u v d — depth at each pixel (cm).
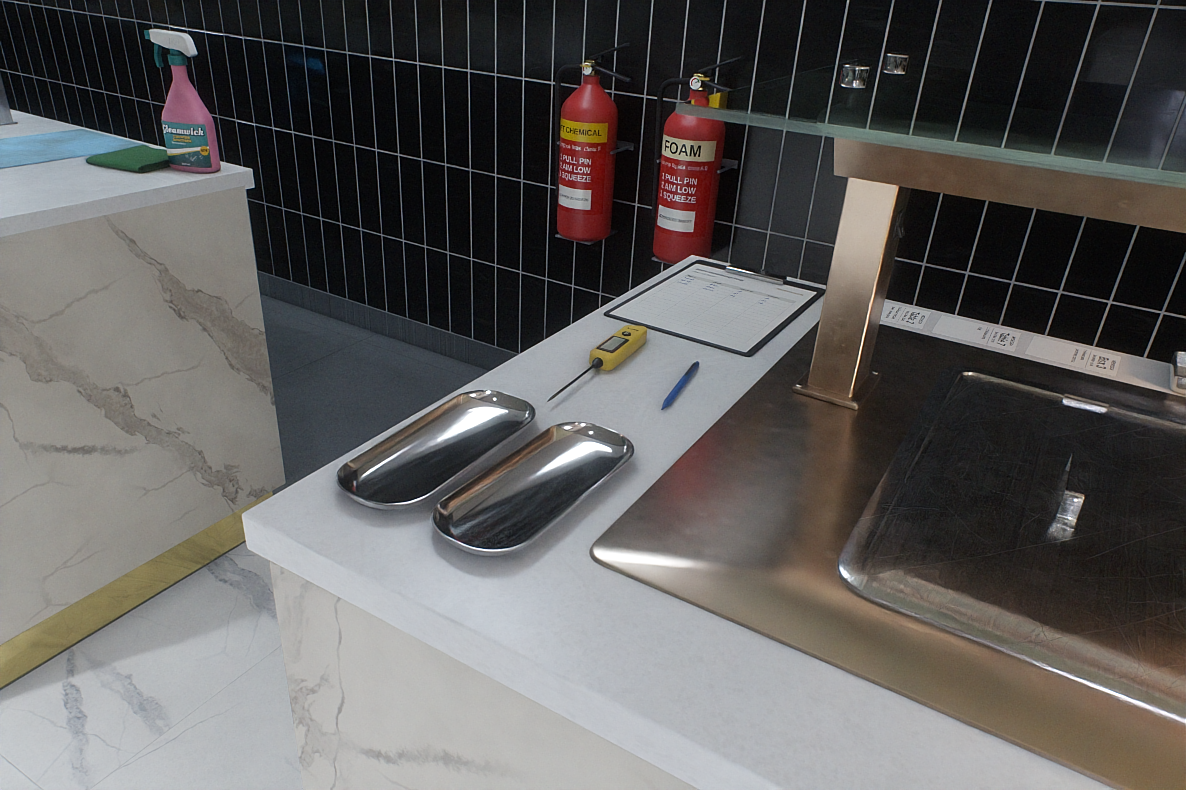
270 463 211.4
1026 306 203.6
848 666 61.8
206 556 202.8
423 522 74.9
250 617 188.6
